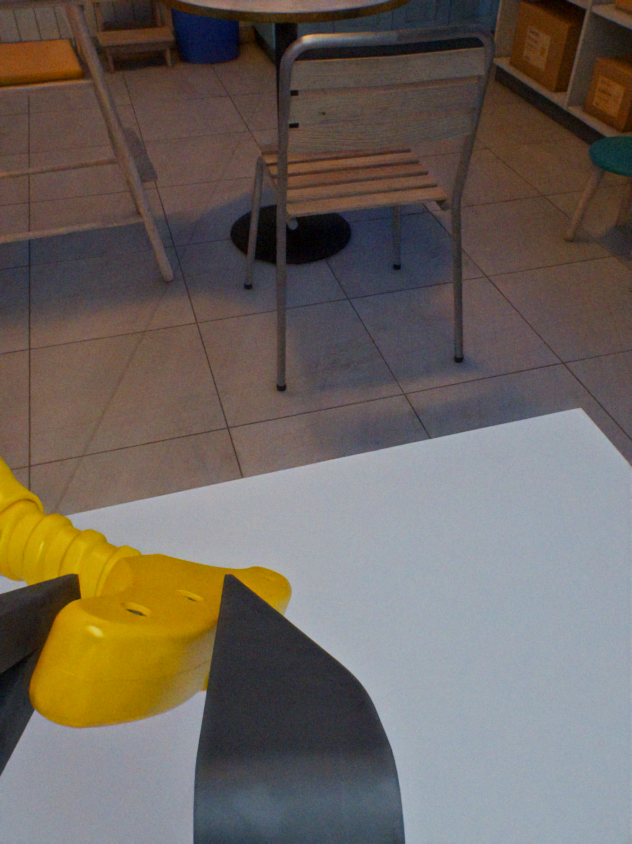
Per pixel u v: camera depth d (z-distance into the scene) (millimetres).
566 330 1994
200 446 1645
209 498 553
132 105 3267
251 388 1800
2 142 2933
